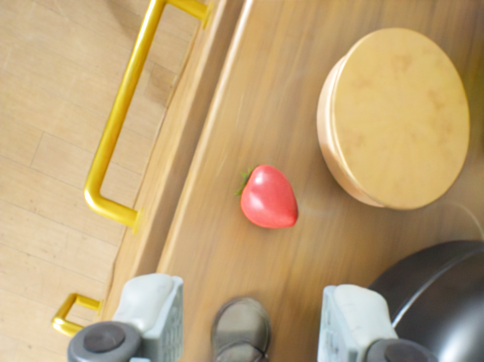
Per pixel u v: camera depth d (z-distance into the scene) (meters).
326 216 0.220
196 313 0.200
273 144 0.215
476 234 0.243
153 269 0.207
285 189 0.190
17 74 0.929
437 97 0.216
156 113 1.001
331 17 0.228
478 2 0.253
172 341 0.090
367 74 0.206
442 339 0.146
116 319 0.085
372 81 0.207
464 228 0.241
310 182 0.219
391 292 0.186
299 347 0.212
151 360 0.082
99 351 0.074
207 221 0.204
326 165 0.222
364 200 0.220
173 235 0.200
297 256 0.215
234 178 0.209
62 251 0.931
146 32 0.273
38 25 0.945
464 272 0.166
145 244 0.207
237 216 0.208
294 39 0.221
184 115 0.216
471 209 0.243
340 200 0.223
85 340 0.076
